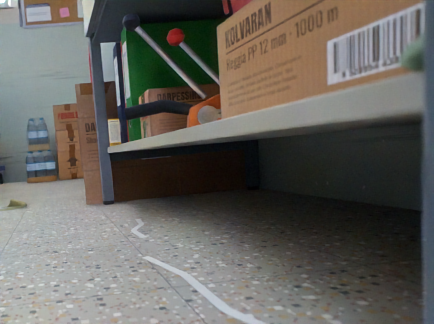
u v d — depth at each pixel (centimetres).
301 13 37.2
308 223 75.7
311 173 110.2
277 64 41.5
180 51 104.3
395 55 28.2
